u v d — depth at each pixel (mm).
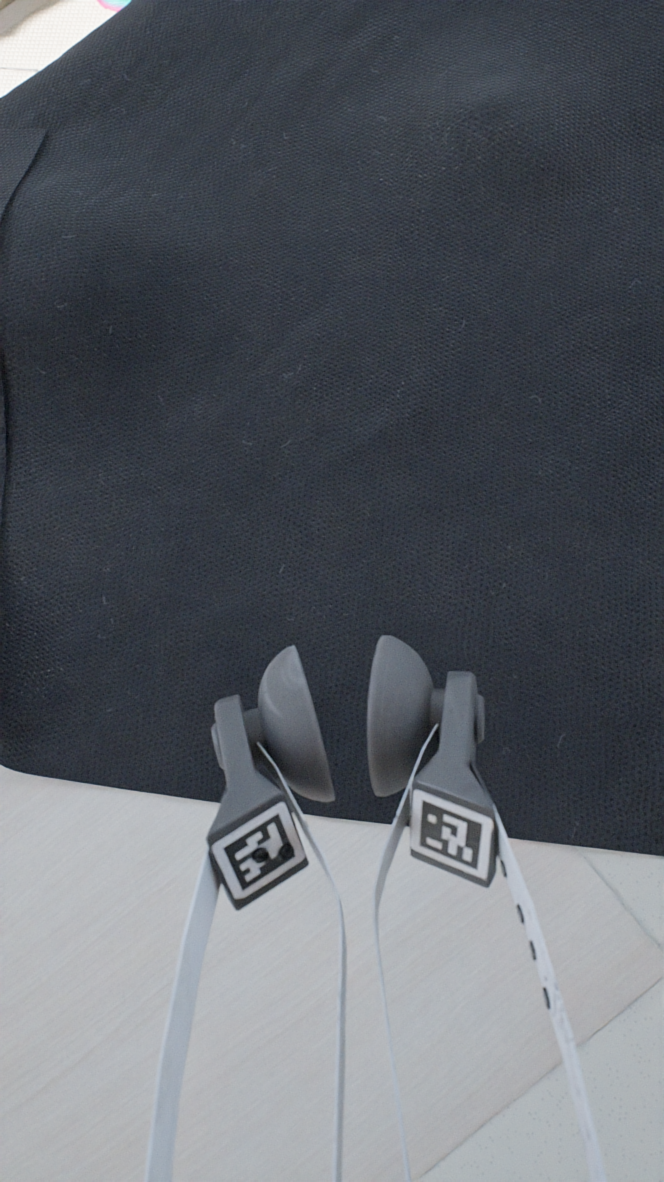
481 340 361
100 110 411
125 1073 309
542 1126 291
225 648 341
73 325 368
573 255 366
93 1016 314
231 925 317
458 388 356
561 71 382
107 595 352
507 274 367
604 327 356
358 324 368
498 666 328
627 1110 289
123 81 414
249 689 336
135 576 353
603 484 338
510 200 371
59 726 341
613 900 305
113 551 356
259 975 312
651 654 321
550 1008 152
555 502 339
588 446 343
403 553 343
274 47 410
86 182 391
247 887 182
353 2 410
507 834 313
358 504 349
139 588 351
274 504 353
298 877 318
